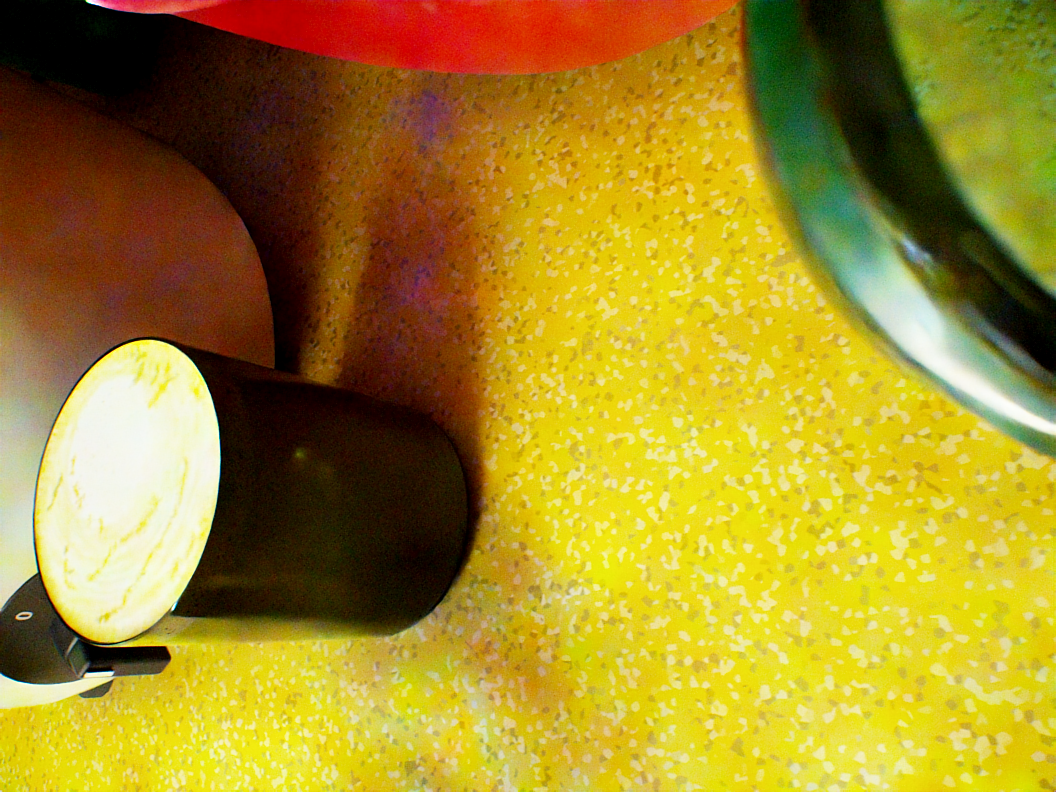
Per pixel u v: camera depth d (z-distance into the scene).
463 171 0.343
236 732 0.355
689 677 0.263
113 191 0.319
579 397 0.298
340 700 0.330
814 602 0.248
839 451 0.251
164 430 0.243
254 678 0.355
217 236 0.353
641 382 0.287
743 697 0.253
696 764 0.257
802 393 0.259
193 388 0.239
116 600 0.242
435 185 0.349
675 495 0.274
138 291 0.309
